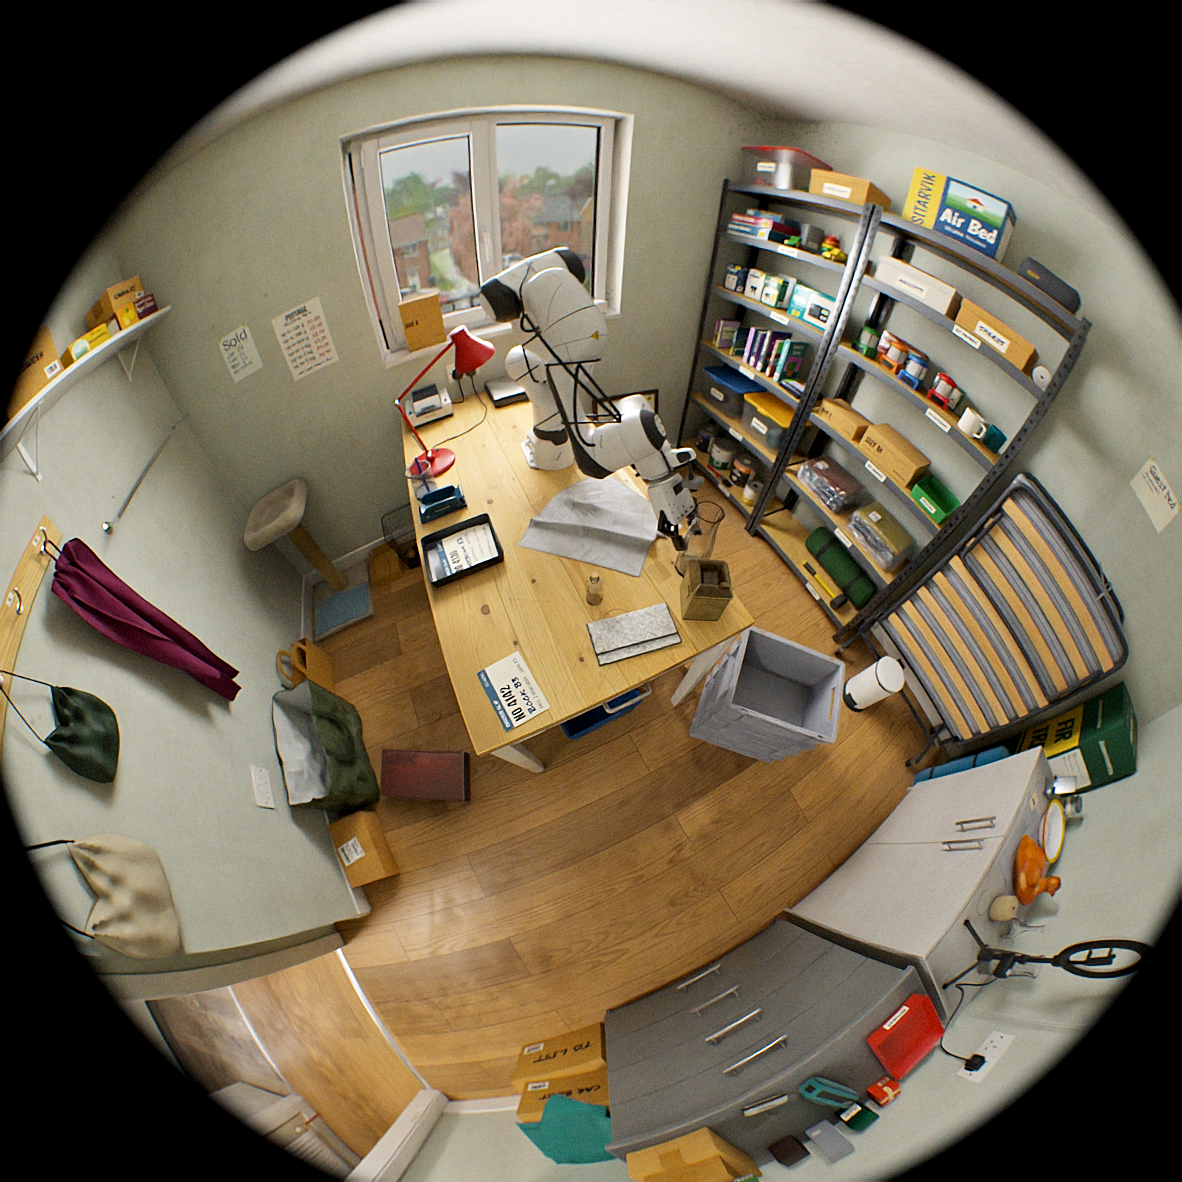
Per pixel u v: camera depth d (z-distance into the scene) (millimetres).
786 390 1344
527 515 983
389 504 1633
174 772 391
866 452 1146
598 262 1170
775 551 1960
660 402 1960
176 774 395
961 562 876
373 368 1059
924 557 1046
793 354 1265
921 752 1262
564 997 812
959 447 916
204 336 456
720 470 2124
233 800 580
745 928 983
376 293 862
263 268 445
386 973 748
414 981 757
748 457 1982
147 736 336
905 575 1157
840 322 912
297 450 1107
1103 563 437
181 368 458
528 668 754
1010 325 453
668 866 1134
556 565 897
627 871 1120
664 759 1359
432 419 1230
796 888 1061
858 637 1583
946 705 1062
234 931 287
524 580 869
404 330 1004
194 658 560
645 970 894
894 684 1255
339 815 1097
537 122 479
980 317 459
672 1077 340
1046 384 376
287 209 320
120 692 278
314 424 1077
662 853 1161
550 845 1159
